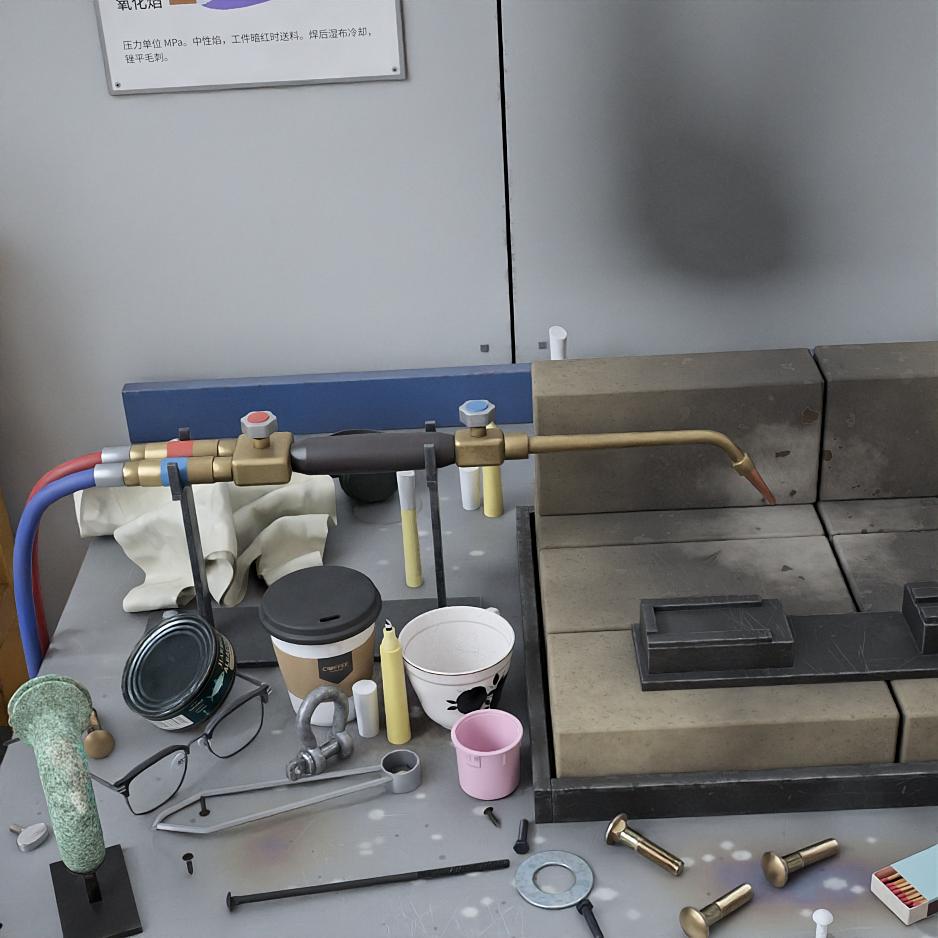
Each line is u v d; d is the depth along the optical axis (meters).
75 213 1.469
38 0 1.370
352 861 0.999
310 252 1.490
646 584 1.148
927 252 1.493
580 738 1.003
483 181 1.455
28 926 0.962
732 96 1.416
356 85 1.410
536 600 1.253
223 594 1.259
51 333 1.531
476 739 1.067
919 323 1.530
